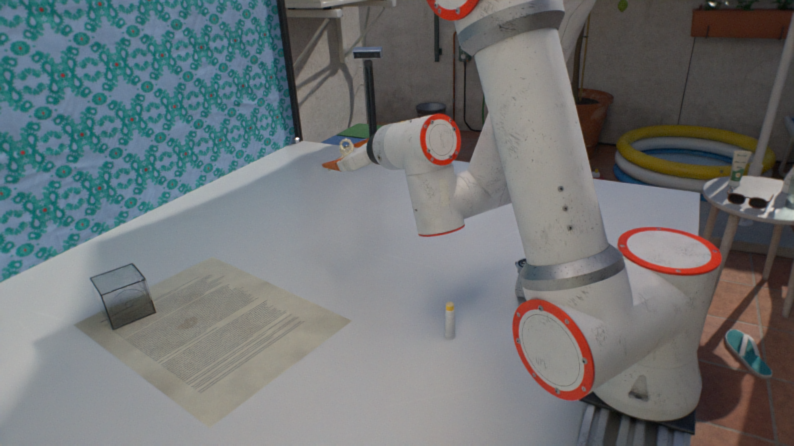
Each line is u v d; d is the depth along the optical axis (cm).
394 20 428.6
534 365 61.3
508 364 83.8
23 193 112.6
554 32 55.0
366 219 132.3
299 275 109.9
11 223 111.6
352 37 299.0
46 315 100.4
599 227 56.8
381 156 89.2
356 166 95.1
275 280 108.5
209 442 72.3
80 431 74.8
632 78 368.7
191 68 145.5
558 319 55.7
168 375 84.4
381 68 452.0
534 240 57.5
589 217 55.9
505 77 54.8
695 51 345.4
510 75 54.4
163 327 95.7
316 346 89.4
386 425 73.8
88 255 120.9
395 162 87.6
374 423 74.2
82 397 80.8
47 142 115.2
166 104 140.3
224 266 114.2
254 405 78.0
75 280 111.3
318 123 284.3
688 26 341.3
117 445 72.4
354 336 91.4
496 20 52.7
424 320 94.7
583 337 53.5
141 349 90.4
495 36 53.8
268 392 80.3
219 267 113.9
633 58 363.2
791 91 331.6
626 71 368.6
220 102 156.8
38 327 97.1
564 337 55.7
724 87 346.7
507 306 97.6
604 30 363.9
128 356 88.9
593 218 56.2
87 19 118.3
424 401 77.5
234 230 129.5
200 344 91.0
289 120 186.2
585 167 56.2
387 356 86.5
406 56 437.2
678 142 355.7
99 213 128.8
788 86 331.2
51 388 82.8
